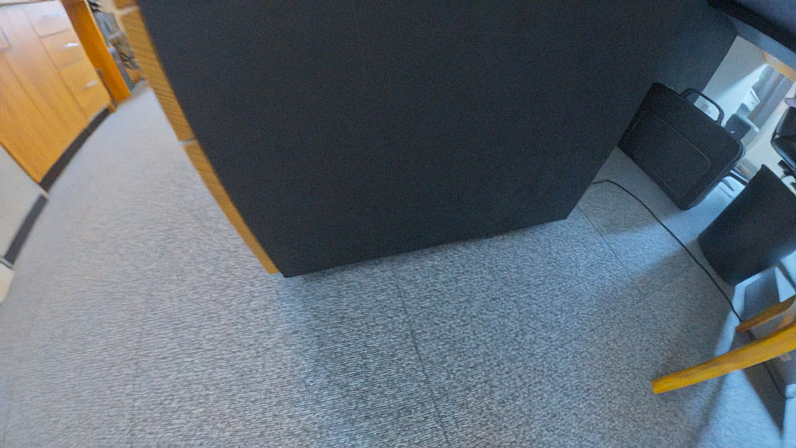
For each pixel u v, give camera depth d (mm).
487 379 331
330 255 348
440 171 287
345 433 274
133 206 448
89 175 523
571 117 266
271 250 297
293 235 291
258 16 108
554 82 219
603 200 605
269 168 208
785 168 568
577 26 166
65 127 509
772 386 303
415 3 134
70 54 442
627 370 344
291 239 295
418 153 256
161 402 243
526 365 345
